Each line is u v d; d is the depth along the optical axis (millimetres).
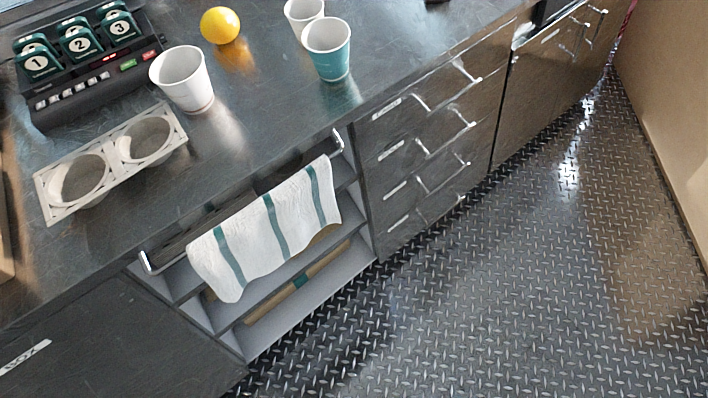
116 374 840
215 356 1052
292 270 1166
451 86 1058
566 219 1589
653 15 1721
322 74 879
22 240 698
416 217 1391
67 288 649
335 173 1079
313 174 805
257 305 1117
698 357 1304
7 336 625
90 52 886
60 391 763
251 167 776
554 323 1371
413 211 1347
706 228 1447
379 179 1087
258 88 895
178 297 900
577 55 1382
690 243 1523
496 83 1215
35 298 641
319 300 1341
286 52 961
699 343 1327
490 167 1574
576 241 1536
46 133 833
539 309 1397
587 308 1396
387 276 1472
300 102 869
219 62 946
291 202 800
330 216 922
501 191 1665
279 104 867
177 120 794
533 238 1546
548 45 1302
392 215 1261
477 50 1042
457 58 1002
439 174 1316
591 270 1472
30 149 810
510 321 1377
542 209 1615
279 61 944
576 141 1804
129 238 696
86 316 703
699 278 1448
